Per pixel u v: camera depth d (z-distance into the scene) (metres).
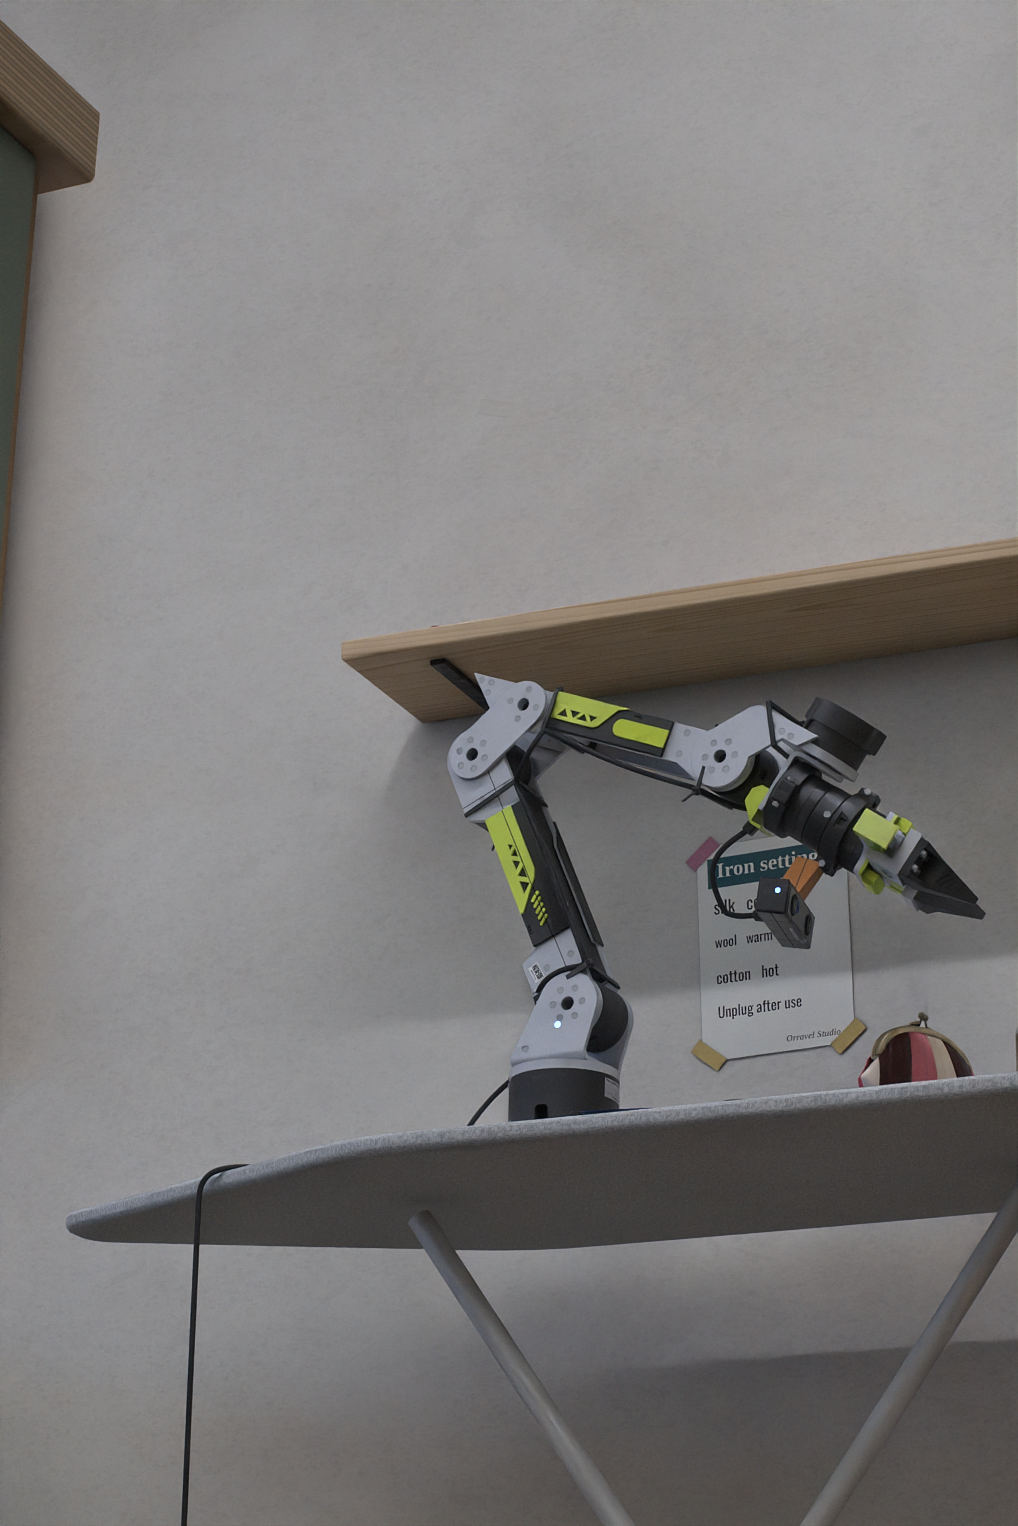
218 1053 3.508
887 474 3.414
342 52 3.870
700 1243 3.229
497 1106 3.361
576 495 3.552
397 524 3.629
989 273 3.441
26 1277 3.513
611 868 3.396
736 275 3.561
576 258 3.648
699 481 3.498
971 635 3.295
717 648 3.338
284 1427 3.340
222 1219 3.132
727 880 3.339
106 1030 3.571
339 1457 3.306
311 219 3.808
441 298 3.702
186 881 3.591
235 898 3.560
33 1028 3.609
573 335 3.618
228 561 3.702
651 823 3.394
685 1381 3.190
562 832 3.431
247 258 3.827
